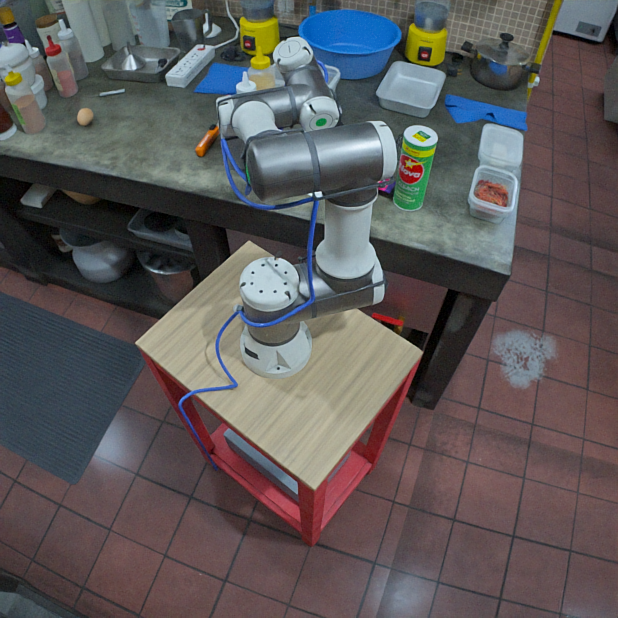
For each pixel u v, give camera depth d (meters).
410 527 1.445
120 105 1.310
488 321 1.841
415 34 1.324
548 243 2.054
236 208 1.101
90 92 1.358
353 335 0.924
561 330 1.817
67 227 1.603
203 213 1.154
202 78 1.372
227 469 1.411
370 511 1.477
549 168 2.327
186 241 1.527
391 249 1.040
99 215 1.600
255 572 1.379
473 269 1.001
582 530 1.415
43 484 1.508
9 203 1.607
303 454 0.804
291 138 0.560
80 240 1.869
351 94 1.314
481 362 1.748
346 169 0.570
